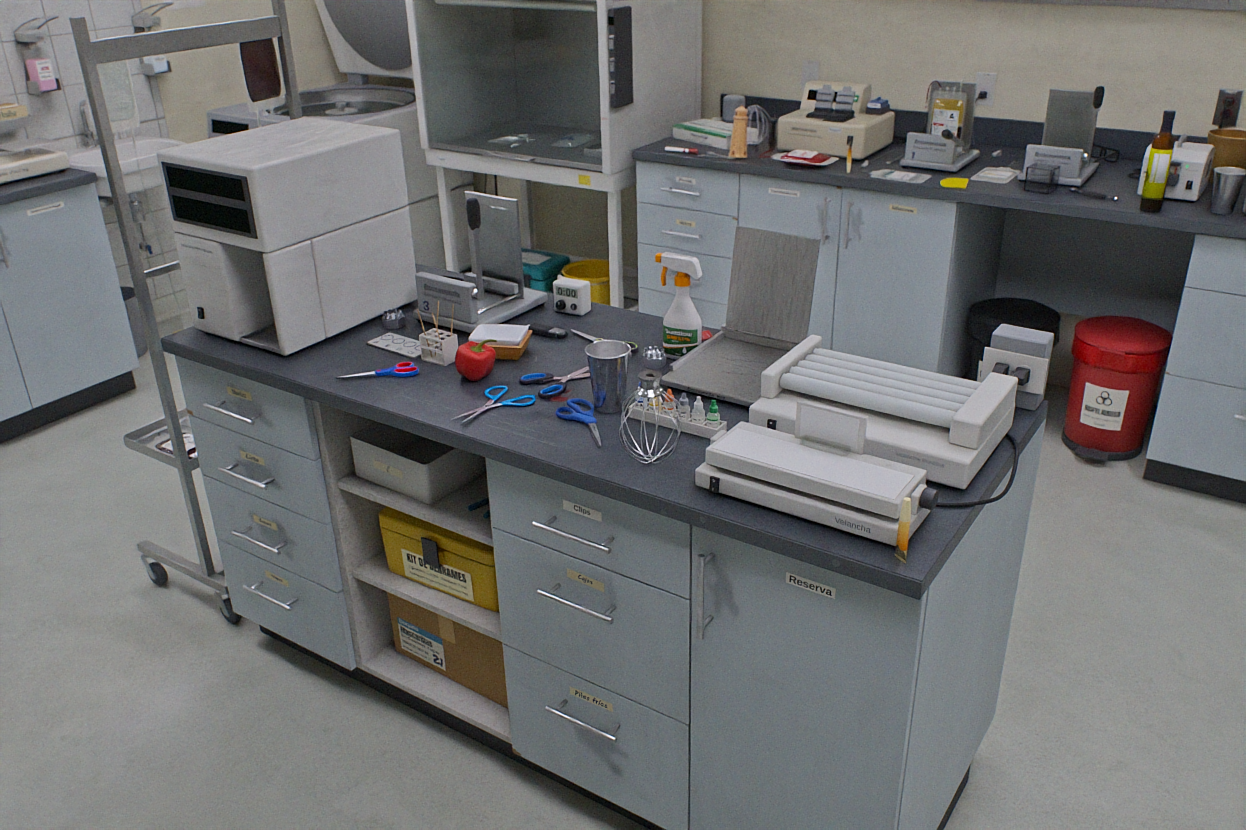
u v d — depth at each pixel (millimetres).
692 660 1907
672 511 1762
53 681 2759
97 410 4205
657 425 1887
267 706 2655
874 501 1604
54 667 2809
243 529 2584
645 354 2228
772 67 4364
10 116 4171
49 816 2354
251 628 2938
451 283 2388
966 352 4006
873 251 3696
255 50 2705
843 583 1650
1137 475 3567
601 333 2415
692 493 1775
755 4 4301
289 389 2242
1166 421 3363
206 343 2417
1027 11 3752
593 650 2051
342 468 2382
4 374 3853
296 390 2229
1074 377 3659
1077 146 3542
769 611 1758
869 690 1704
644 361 2238
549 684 2171
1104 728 2520
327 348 2374
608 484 1821
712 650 1869
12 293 3809
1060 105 3522
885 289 3726
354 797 2383
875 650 1666
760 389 2079
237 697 2687
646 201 4146
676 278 2199
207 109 5039
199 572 2948
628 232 5092
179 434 2741
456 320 2426
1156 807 2304
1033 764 2423
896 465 1688
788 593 1721
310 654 2817
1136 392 3533
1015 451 1867
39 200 3812
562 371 2232
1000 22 3815
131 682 2748
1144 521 3314
